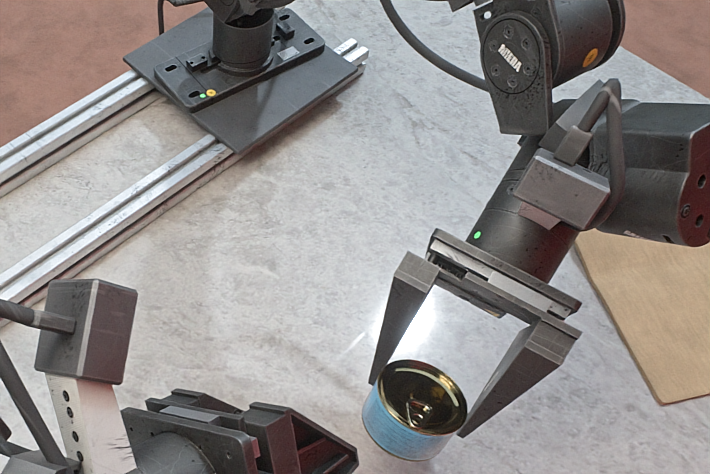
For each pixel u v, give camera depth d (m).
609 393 0.616
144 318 0.636
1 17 1.997
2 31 1.969
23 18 1.998
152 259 0.667
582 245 0.678
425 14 0.848
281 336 0.632
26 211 0.689
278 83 0.732
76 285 0.283
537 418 0.602
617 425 0.601
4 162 0.678
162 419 0.339
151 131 0.744
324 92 0.730
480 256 0.424
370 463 0.578
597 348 0.637
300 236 0.685
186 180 0.680
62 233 0.640
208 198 0.704
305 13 0.842
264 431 0.314
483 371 0.622
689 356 0.630
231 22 0.677
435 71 0.802
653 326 0.644
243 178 0.718
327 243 0.682
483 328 0.643
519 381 0.431
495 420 0.600
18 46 1.943
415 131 0.756
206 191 0.708
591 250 0.677
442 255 0.440
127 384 0.605
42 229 0.679
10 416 0.588
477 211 0.707
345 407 0.601
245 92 0.725
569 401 0.611
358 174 0.725
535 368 0.421
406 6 0.854
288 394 0.605
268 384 0.609
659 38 2.044
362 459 0.580
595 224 0.371
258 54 0.706
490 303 0.463
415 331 0.639
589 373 0.624
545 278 0.433
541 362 0.417
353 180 0.721
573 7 0.377
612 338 0.642
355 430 0.592
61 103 1.846
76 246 0.634
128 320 0.285
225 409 0.384
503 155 0.744
